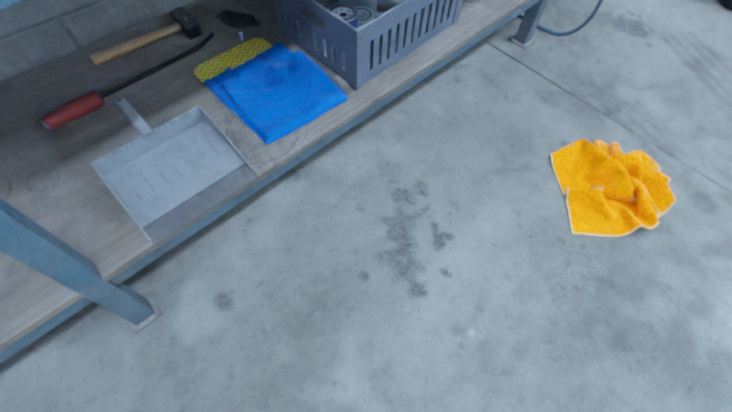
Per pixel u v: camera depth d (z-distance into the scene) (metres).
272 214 1.076
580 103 1.332
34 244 0.593
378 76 1.037
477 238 1.059
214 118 0.943
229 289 0.966
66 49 1.057
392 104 1.302
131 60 1.035
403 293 0.975
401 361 0.894
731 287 1.012
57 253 0.632
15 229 0.558
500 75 1.390
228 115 0.950
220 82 0.997
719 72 1.434
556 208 1.116
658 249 1.061
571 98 1.343
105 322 0.916
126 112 0.867
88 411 0.824
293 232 1.050
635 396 0.874
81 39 1.066
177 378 0.861
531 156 1.209
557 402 0.862
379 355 0.899
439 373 0.884
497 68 1.408
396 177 1.152
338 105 0.979
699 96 1.368
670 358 0.918
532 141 1.240
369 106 0.996
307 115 0.938
